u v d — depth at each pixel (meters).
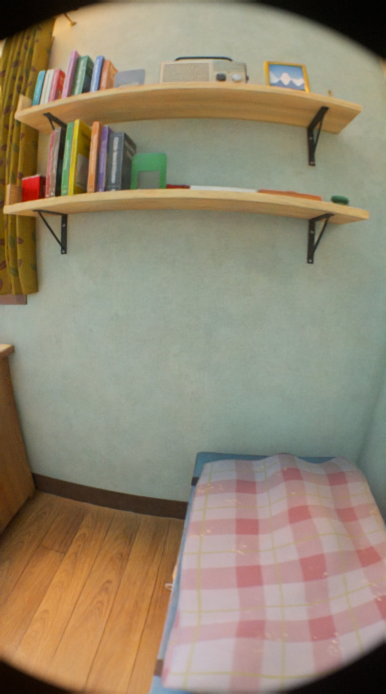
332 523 0.550
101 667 0.559
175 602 0.490
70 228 0.972
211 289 0.973
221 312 0.990
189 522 0.681
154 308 1.015
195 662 0.304
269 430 1.087
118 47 0.733
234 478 0.805
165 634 0.412
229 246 0.926
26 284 0.962
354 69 0.641
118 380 1.108
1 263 0.961
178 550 1.099
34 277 0.995
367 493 0.659
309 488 0.686
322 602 0.405
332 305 0.930
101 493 1.288
